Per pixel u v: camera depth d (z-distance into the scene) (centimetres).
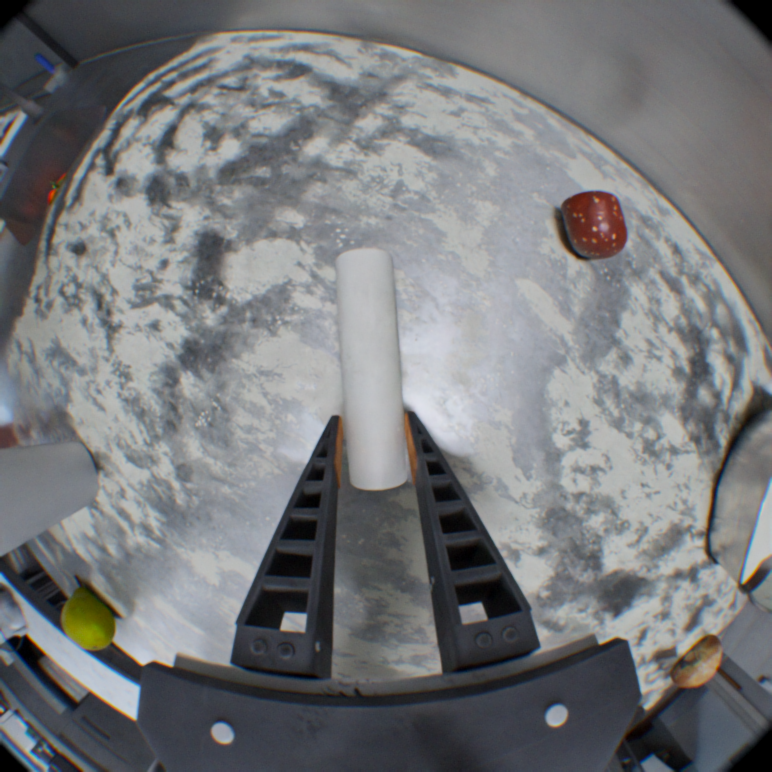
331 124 17.8
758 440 13.7
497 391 18.2
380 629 19.2
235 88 17.8
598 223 13.8
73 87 18.1
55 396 19.5
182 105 18.0
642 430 18.0
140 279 18.7
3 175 18.9
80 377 19.2
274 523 19.0
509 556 18.6
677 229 17.0
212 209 18.3
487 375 18.2
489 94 17.2
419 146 17.7
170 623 20.0
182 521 19.3
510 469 18.4
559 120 17.1
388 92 17.5
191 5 11.9
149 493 19.3
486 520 18.5
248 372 18.6
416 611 18.9
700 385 17.6
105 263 18.7
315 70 17.5
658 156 13.9
